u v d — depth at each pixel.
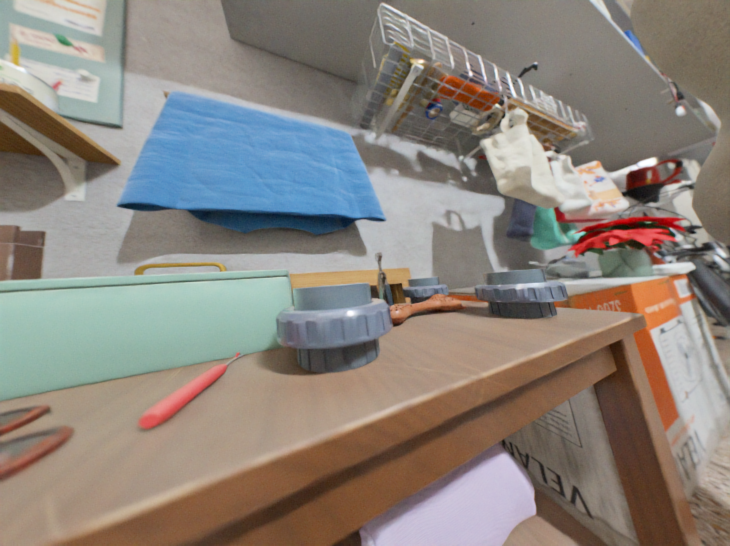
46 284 0.145
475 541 0.216
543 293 0.223
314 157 0.545
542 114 0.752
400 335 0.207
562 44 0.729
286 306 0.204
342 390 0.109
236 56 0.633
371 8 0.593
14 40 0.325
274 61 0.683
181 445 0.078
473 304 0.378
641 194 1.656
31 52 0.438
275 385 0.121
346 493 0.093
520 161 0.519
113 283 0.158
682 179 2.912
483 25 0.655
